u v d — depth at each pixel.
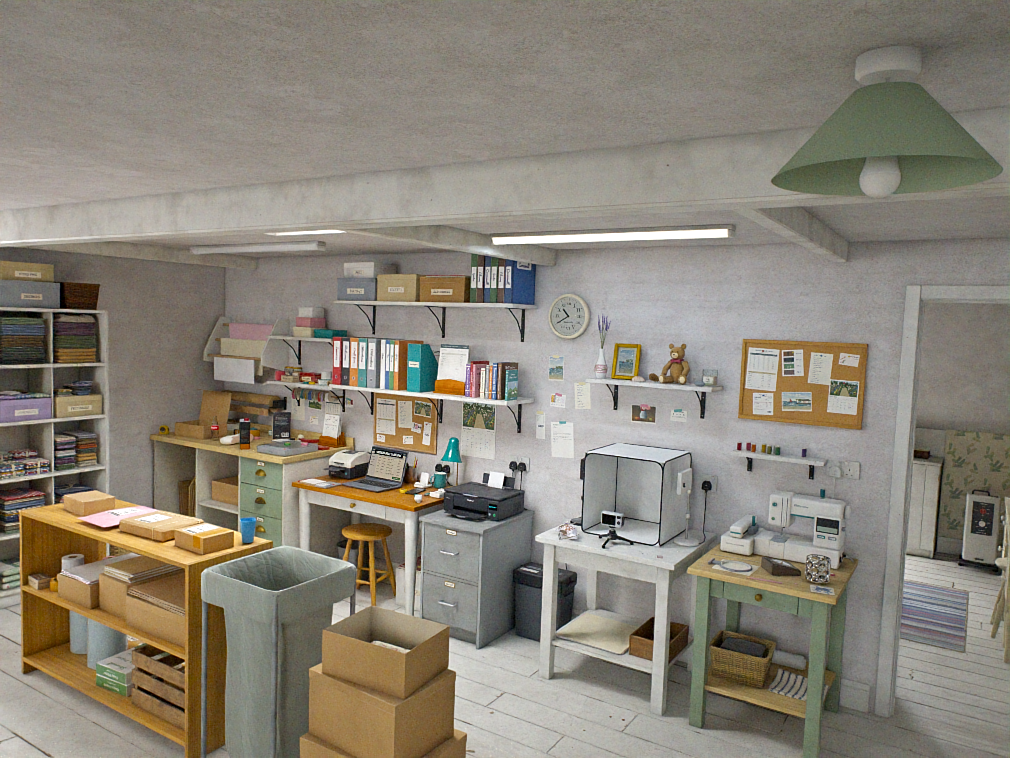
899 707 3.704
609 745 3.277
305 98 1.545
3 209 3.494
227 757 3.091
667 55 1.231
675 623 3.896
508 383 4.373
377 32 1.176
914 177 1.308
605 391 4.324
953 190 1.502
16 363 4.513
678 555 3.581
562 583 4.207
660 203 1.821
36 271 4.593
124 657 3.524
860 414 3.598
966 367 5.607
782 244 3.769
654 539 3.828
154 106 1.645
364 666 2.566
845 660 3.698
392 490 4.733
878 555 3.598
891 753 3.292
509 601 4.435
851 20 1.069
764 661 3.388
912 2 1.005
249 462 5.033
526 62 1.287
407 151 1.999
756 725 3.488
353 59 1.302
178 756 3.086
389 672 2.516
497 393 4.415
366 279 4.896
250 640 2.843
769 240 3.656
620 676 3.930
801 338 3.741
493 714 3.504
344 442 5.396
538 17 1.097
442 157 2.057
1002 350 5.319
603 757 3.185
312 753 2.655
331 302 5.456
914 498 6.233
